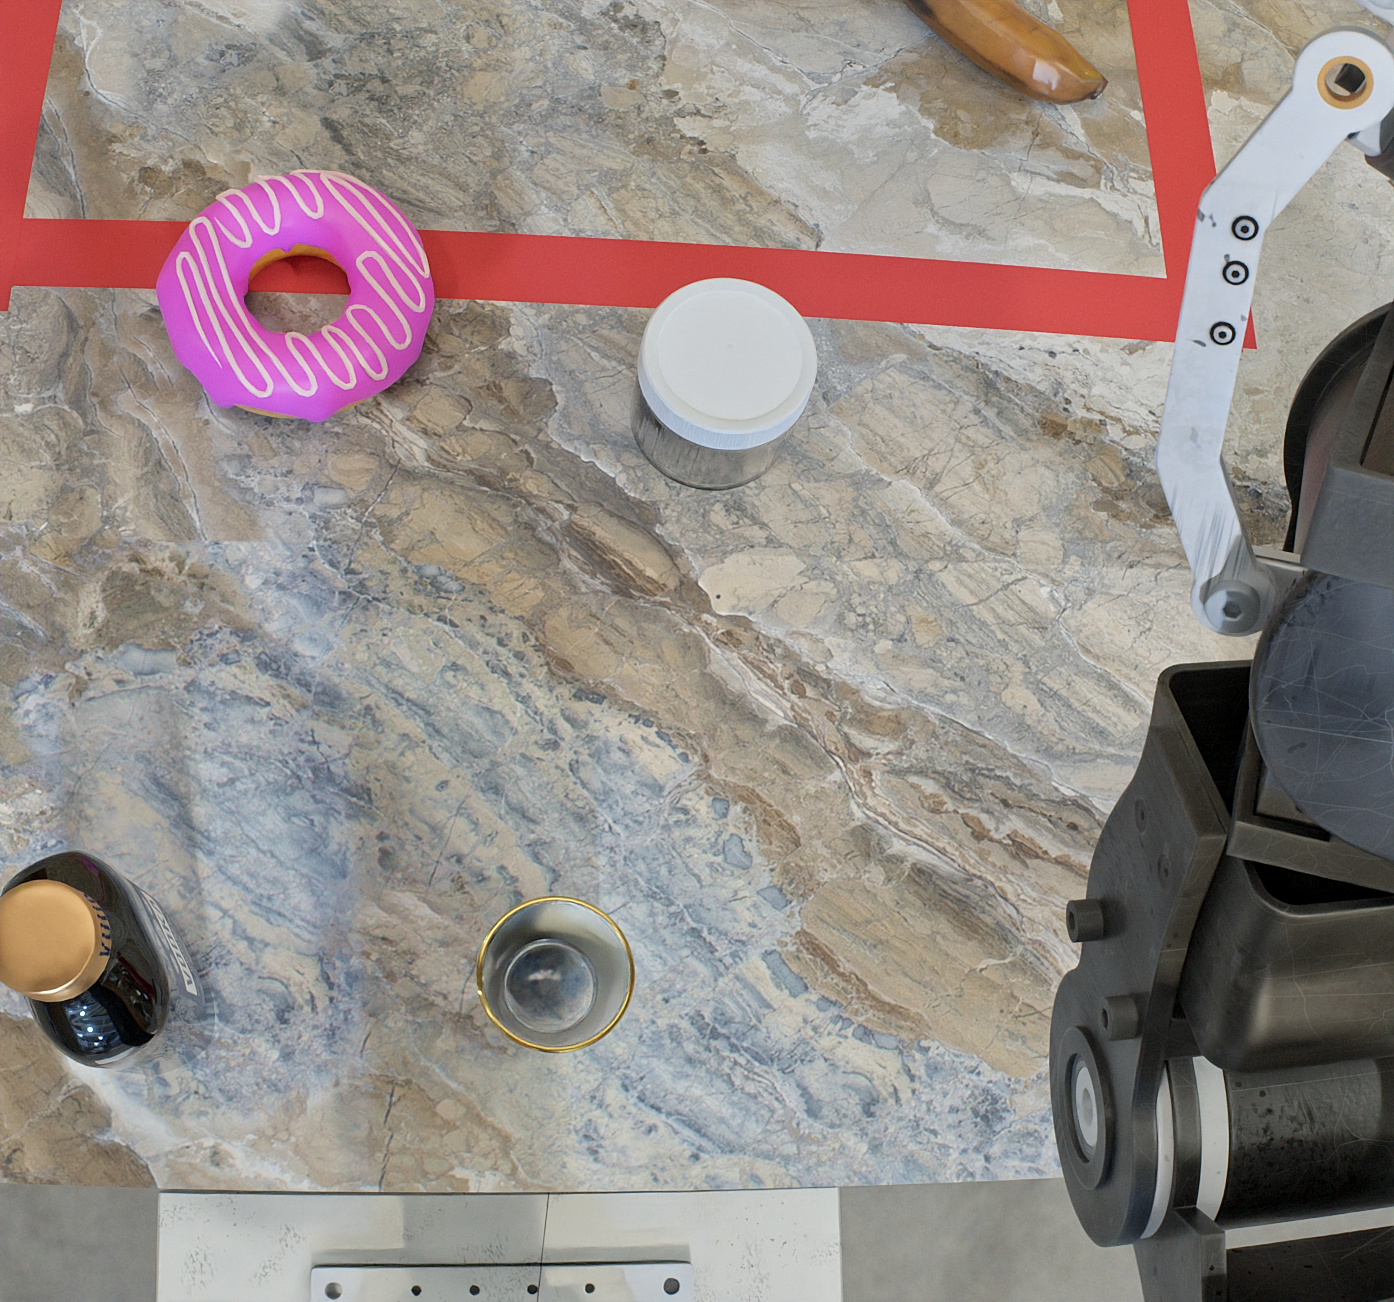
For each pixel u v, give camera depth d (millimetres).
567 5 683
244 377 579
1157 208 691
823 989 575
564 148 662
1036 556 634
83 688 573
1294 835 245
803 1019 571
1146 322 673
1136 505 647
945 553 630
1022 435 649
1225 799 290
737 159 670
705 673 604
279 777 573
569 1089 554
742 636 610
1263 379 672
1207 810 264
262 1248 821
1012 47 675
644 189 661
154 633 582
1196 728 302
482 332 633
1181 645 631
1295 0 739
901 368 651
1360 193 709
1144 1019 289
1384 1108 302
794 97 683
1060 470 647
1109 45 715
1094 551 638
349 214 601
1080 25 716
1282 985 259
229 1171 532
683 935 575
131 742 569
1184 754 275
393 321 594
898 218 672
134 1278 1232
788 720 602
